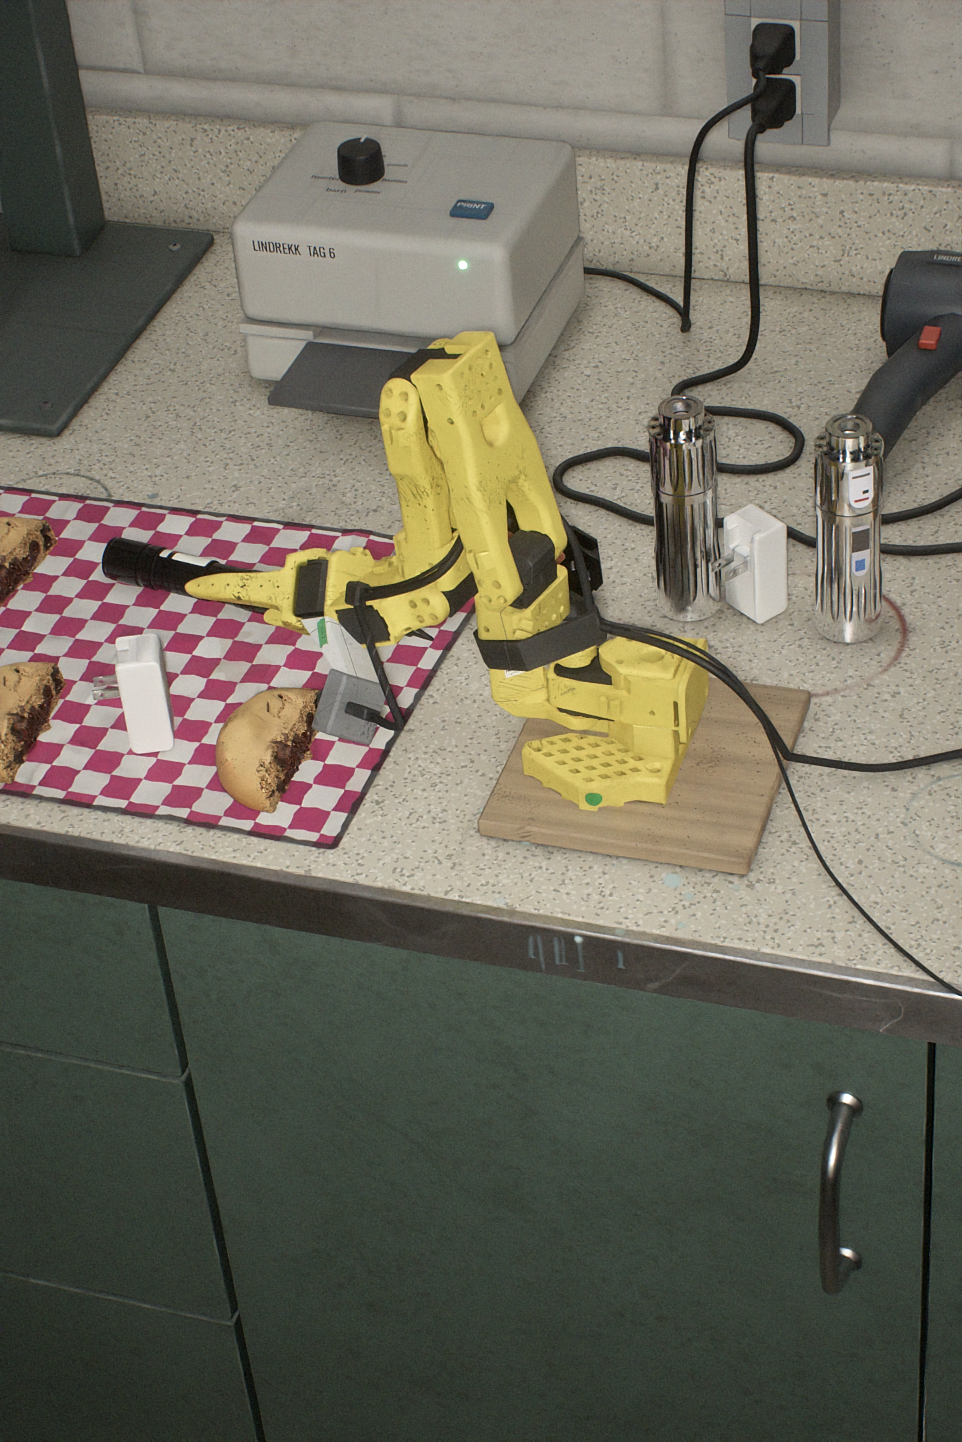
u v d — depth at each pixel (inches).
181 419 77.34
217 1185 70.97
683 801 62.38
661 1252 66.99
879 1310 65.75
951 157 77.07
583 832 61.83
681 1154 64.61
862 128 77.34
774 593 67.71
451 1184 67.95
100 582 71.49
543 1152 66.13
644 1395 70.65
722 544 70.76
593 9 77.62
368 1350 73.25
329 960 64.39
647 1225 66.55
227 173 84.03
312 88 82.29
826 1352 67.31
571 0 77.67
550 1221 67.61
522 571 61.16
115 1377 77.86
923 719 64.75
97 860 63.63
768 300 79.84
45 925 66.86
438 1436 74.63
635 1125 64.50
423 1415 74.25
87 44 83.64
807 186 78.07
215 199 84.75
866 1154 62.62
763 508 71.85
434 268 73.88
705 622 68.28
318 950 64.30
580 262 79.34
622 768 62.35
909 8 74.65
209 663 68.45
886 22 75.11
